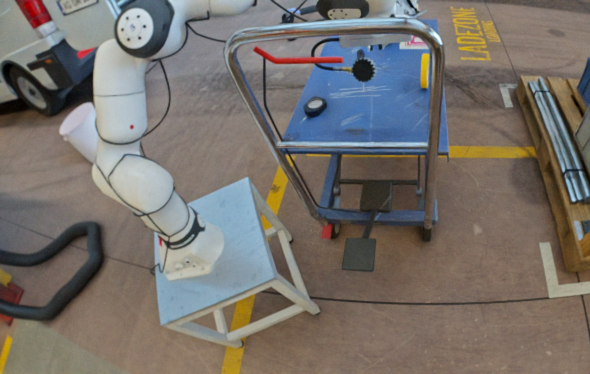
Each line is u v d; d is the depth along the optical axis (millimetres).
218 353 912
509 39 2416
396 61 1133
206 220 811
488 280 1145
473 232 1289
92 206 1312
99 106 405
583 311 1030
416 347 979
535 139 1622
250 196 874
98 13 1281
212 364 879
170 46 459
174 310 621
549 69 2126
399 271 1178
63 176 1456
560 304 1059
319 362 932
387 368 928
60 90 1825
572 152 1317
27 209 1235
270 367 903
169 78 2189
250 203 857
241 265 725
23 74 1501
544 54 2270
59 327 814
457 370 920
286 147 713
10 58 1328
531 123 1706
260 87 2011
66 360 723
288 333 996
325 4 559
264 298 1081
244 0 496
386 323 1038
